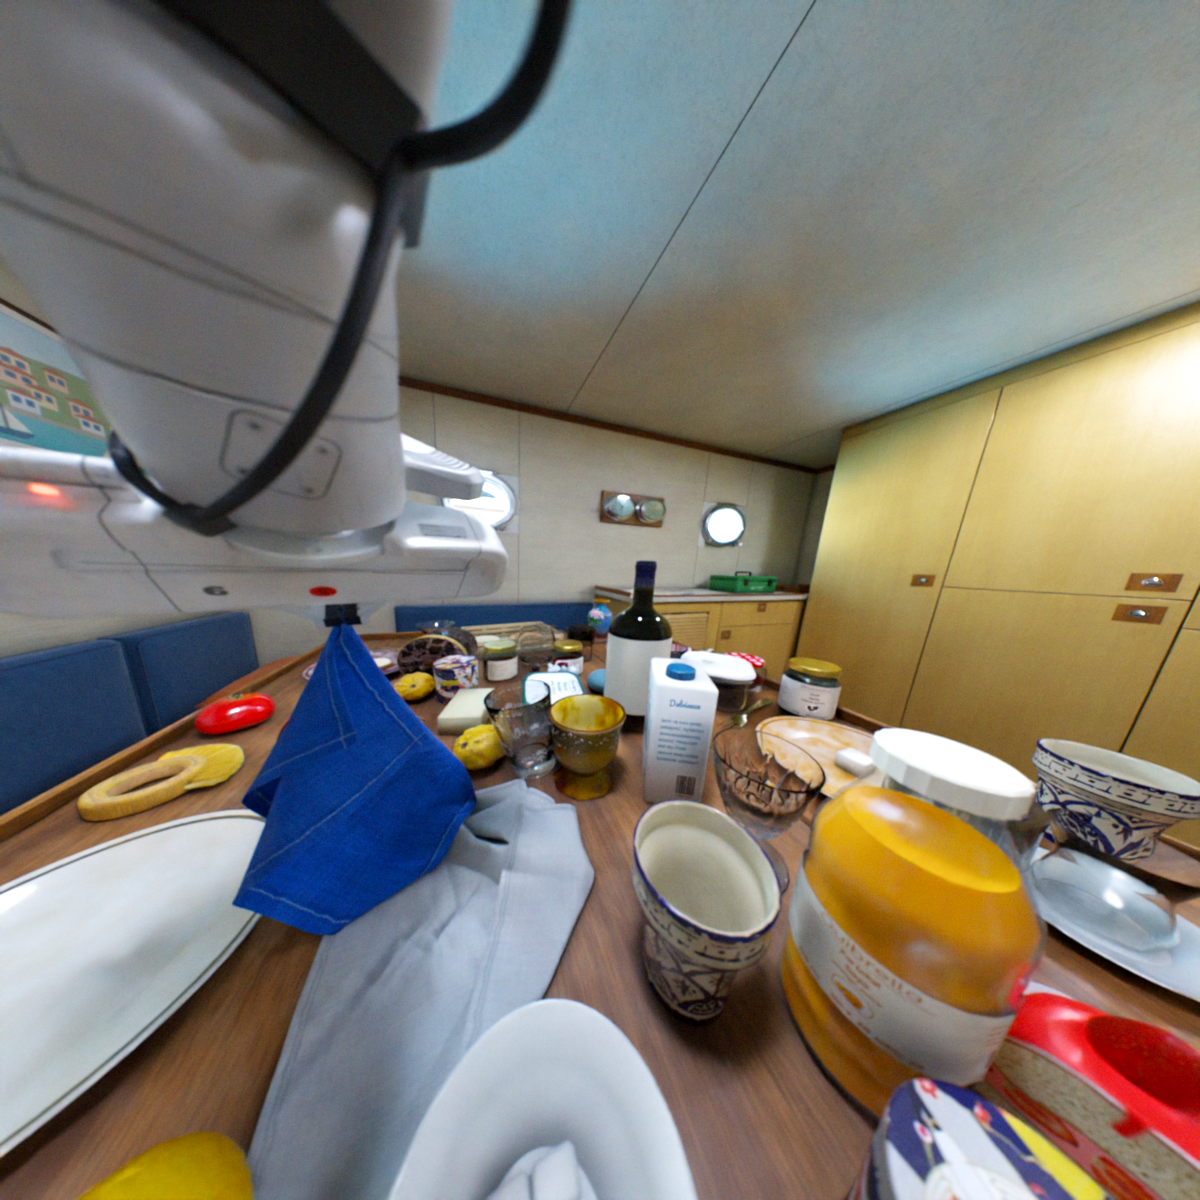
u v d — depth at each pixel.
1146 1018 0.172
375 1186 0.119
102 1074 0.135
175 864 0.237
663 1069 0.149
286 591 0.152
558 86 0.449
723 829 0.197
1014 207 0.578
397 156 0.061
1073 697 0.927
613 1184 0.116
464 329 0.926
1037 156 0.507
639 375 1.122
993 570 1.065
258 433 0.080
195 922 0.200
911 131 0.483
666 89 0.448
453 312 0.863
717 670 0.509
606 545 1.643
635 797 0.325
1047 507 0.962
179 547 0.114
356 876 0.218
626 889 0.232
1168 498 0.794
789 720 0.479
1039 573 0.978
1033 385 0.981
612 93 0.454
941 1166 0.092
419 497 1.283
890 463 1.322
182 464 0.083
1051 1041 0.131
